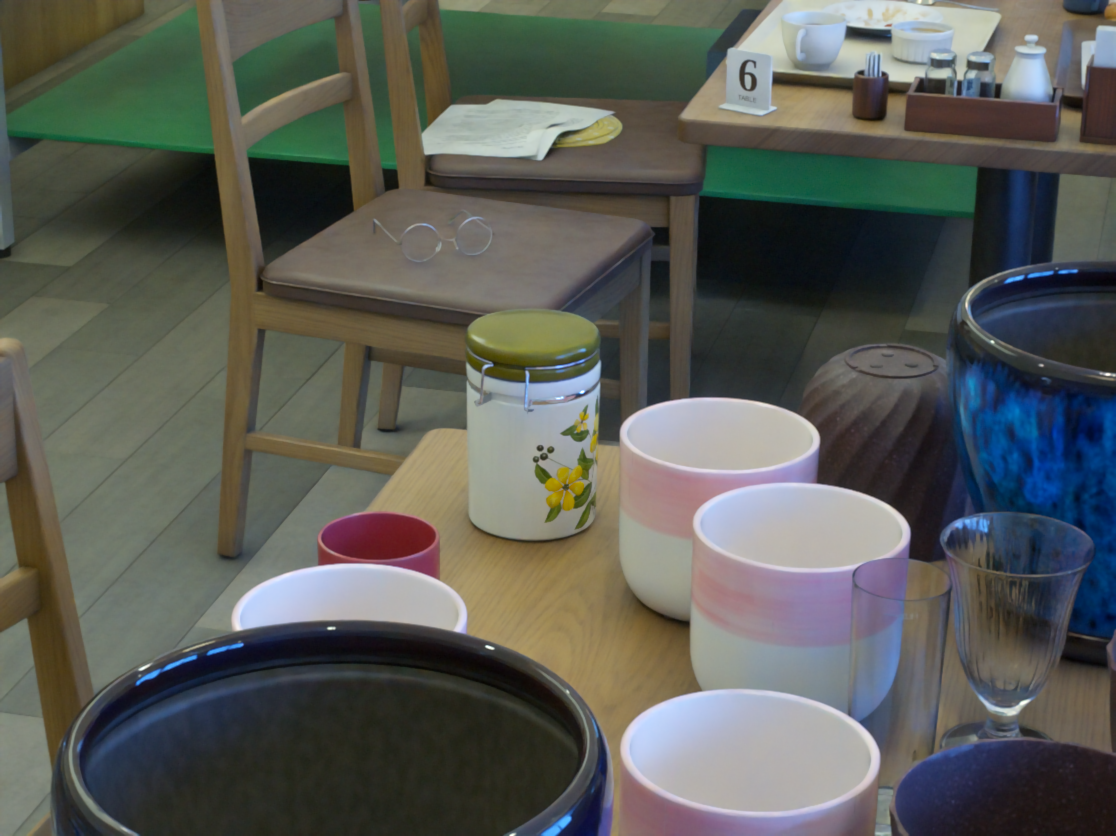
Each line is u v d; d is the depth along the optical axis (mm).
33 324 4473
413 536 1743
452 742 1315
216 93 3342
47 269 4749
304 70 5190
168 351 4359
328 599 1607
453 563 1899
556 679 1248
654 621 1815
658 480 1767
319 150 4655
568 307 3334
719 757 1468
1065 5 3604
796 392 4221
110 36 6426
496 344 1889
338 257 3433
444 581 1871
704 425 1880
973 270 3298
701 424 1879
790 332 4488
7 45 5909
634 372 3682
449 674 1305
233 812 1315
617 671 1744
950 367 1754
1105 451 1655
